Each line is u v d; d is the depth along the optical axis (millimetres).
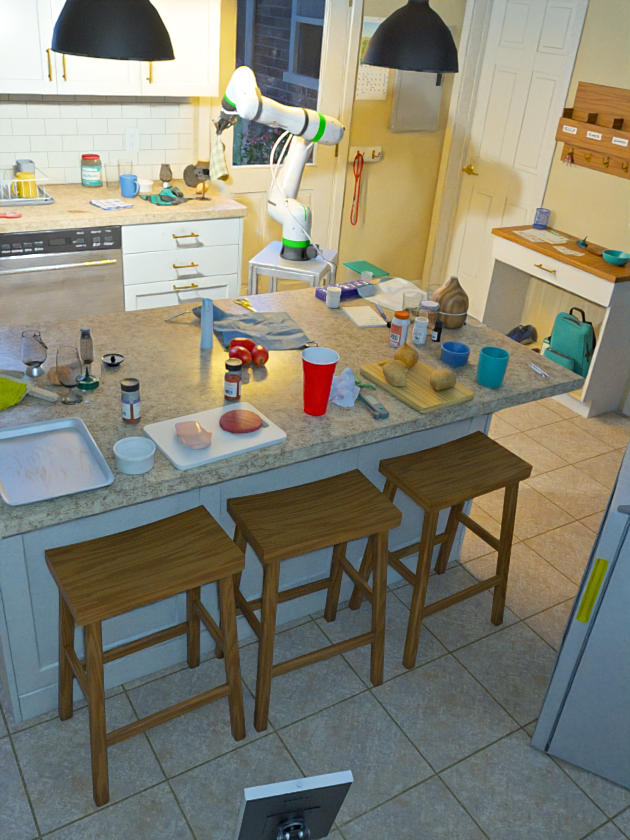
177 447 1722
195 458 1689
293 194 3657
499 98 4611
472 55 4610
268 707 2147
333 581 2450
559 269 3880
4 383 1876
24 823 1882
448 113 4816
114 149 3836
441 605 2400
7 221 3156
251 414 1855
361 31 4246
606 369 3922
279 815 1588
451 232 5179
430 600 2708
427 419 1982
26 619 1980
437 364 2267
